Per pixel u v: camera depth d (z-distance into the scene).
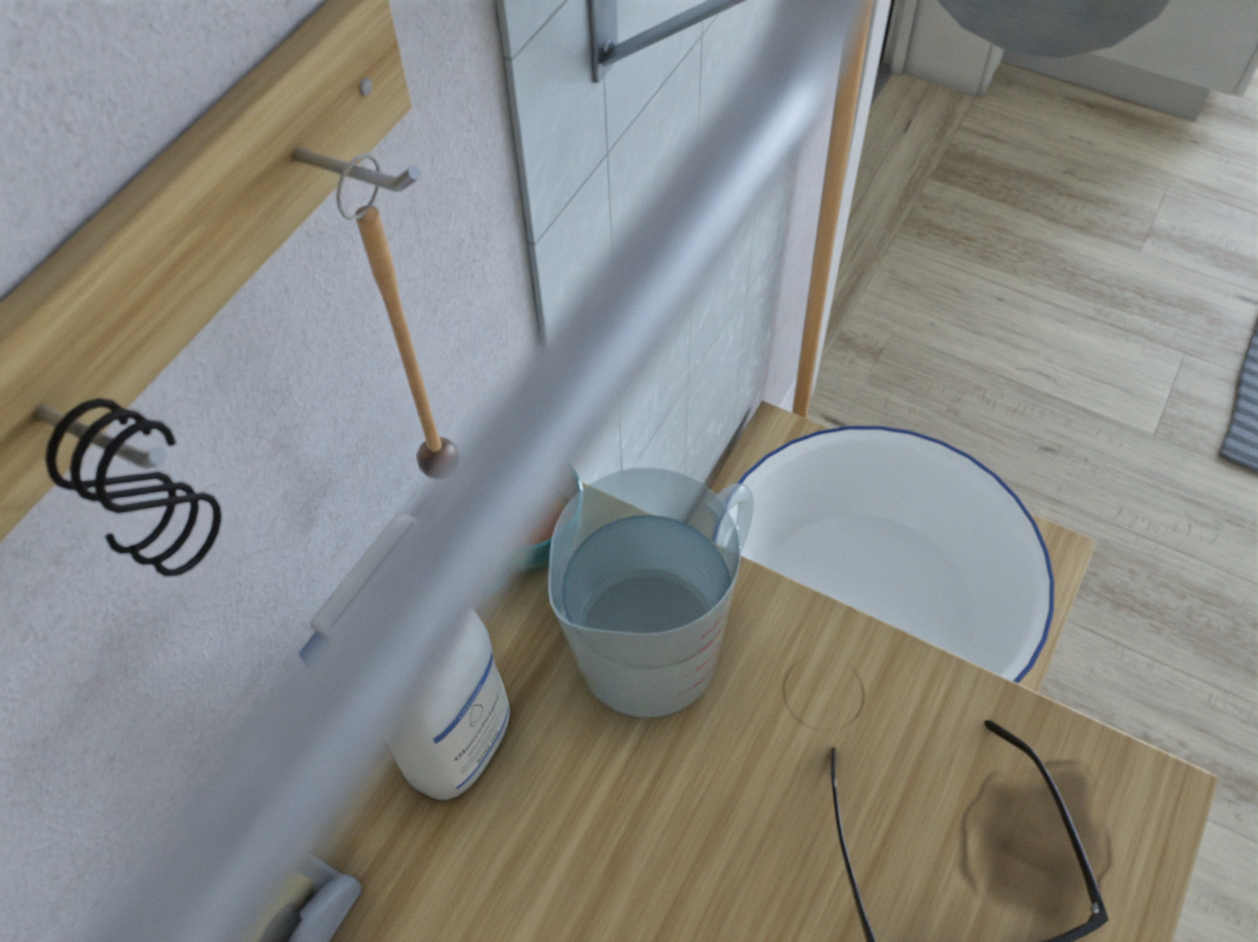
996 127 2.385
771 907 0.712
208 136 0.459
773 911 0.711
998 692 0.783
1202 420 1.982
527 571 0.817
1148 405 2.002
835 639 0.807
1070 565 1.504
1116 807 0.740
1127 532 1.868
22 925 0.587
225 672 0.665
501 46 0.656
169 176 0.447
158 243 0.450
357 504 0.725
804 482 1.495
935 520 1.504
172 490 0.466
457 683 0.646
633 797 0.750
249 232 0.496
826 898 0.714
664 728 0.775
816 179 1.463
